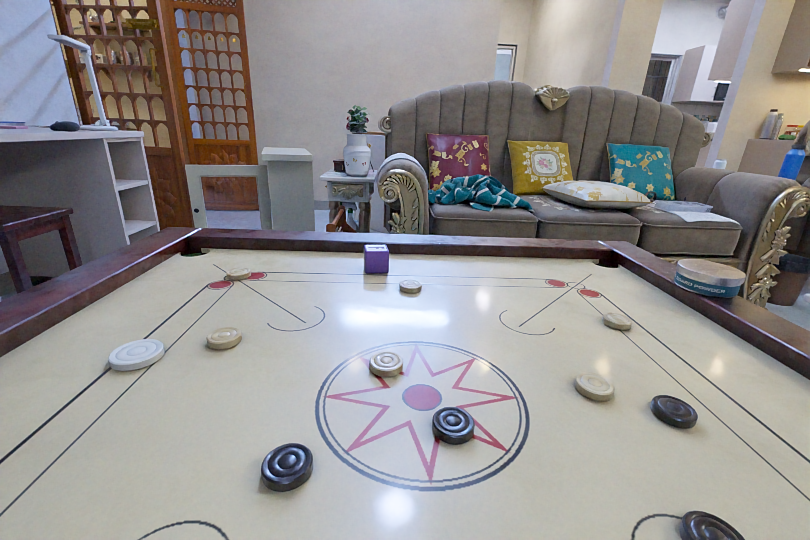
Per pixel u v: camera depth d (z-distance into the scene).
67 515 0.204
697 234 1.770
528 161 2.179
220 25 3.247
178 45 3.078
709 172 2.084
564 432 0.278
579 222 1.723
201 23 3.059
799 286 2.019
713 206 1.985
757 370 0.366
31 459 0.236
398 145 2.199
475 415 0.290
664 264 0.601
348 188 2.062
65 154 1.633
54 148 1.622
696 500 0.230
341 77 3.432
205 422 0.271
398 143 2.196
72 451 0.243
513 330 0.418
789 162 2.175
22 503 0.209
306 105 3.500
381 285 0.519
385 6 3.256
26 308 0.374
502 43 5.728
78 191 1.689
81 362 0.329
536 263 0.638
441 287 0.522
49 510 0.206
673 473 0.248
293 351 0.360
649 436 0.278
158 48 2.034
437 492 0.227
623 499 0.228
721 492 0.236
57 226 1.517
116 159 1.883
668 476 0.246
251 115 3.352
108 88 3.374
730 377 0.353
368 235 0.680
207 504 0.213
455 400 0.305
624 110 2.251
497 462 0.250
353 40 3.334
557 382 0.334
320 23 3.277
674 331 0.433
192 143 3.343
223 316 0.417
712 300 0.472
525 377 0.338
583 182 1.903
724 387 0.338
